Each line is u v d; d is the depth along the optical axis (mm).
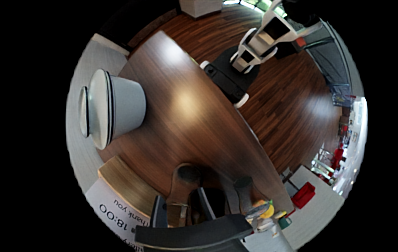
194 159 156
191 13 594
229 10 708
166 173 156
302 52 980
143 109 118
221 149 158
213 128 148
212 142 153
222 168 167
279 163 1379
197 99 136
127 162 141
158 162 149
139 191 120
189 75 127
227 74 813
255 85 1034
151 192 147
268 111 1126
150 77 118
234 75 822
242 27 825
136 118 104
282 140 1267
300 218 476
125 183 102
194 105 137
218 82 800
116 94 57
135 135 133
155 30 674
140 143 137
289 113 1184
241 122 152
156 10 326
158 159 148
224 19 767
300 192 811
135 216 63
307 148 1483
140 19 301
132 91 88
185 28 754
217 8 602
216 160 161
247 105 1074
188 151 151
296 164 1520
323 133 1572
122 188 86
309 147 1498
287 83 1079
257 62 466
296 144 1358
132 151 138
